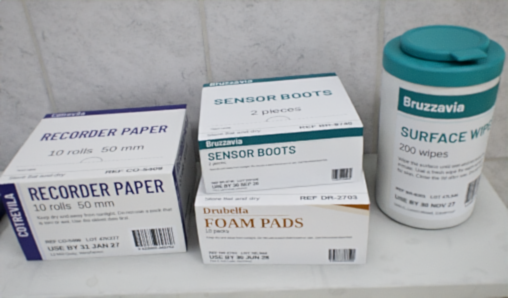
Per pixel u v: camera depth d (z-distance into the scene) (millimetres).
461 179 496
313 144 461
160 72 620
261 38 595
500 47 468
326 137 458
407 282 470
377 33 587
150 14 584
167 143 525
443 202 507
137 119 578
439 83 443
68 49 609
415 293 473
